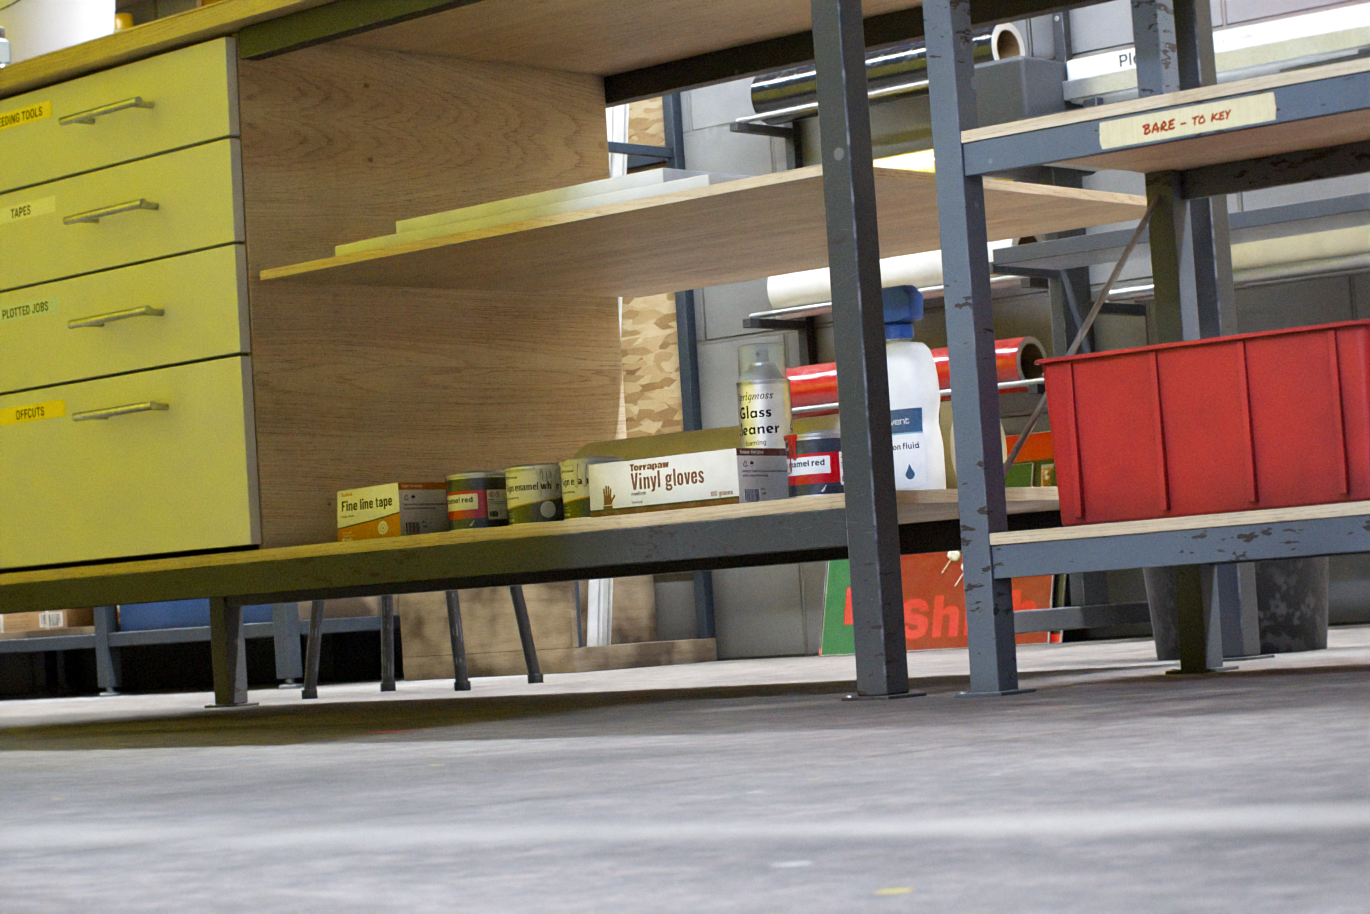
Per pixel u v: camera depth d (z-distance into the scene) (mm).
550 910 1066
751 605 6544
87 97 4088
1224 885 987
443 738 2877
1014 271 5479
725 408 6591
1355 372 2872
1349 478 2881
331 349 3988
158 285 3985
